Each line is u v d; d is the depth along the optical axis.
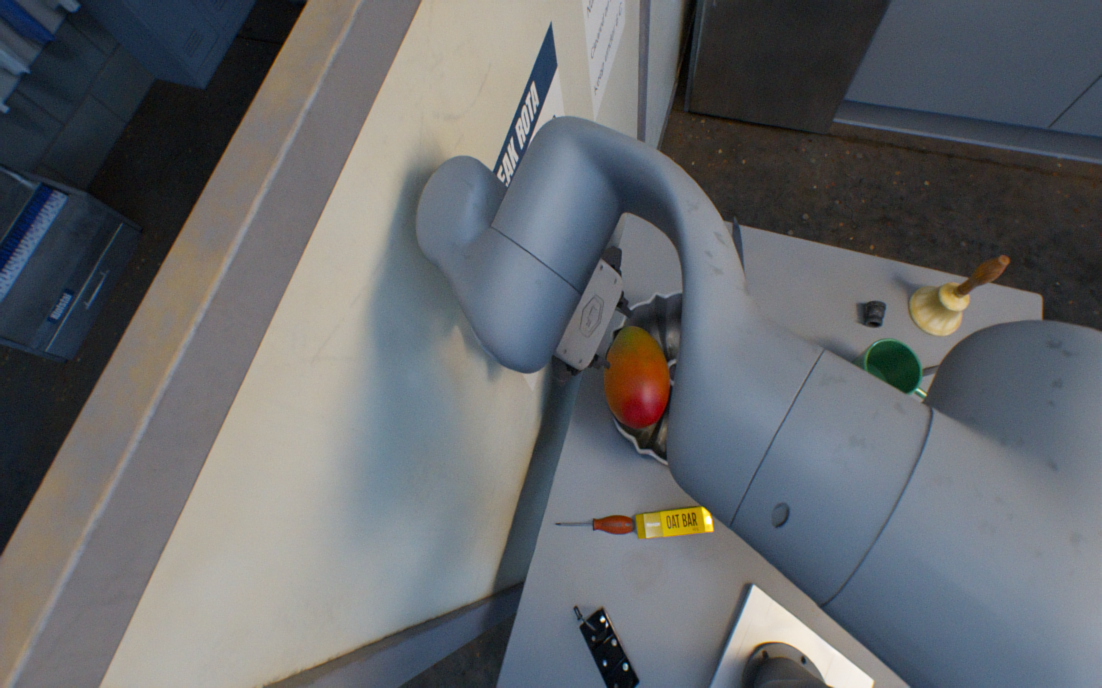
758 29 1.467
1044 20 1.207
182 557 0.243
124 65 2.553
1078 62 1.254
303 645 0.356
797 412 0.170
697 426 0.189
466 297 0.277
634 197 0.254
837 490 0.159
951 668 0.142
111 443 0.201
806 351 0.186
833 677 0.646
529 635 0.751
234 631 0.288
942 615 0.141
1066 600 0.128
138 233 2.281
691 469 0.196
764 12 1.417
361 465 0.377
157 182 2.414
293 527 0.317
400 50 0.315
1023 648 0.130
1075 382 0.158
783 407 0.173
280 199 0.241
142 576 0.215
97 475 0.197
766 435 0.173
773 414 0.174
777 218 1.669
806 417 0.169
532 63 0.522
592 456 0.819
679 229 0.212
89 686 0.203
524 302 0.262
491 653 1.416
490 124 0.460
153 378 0.207
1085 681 0.124
